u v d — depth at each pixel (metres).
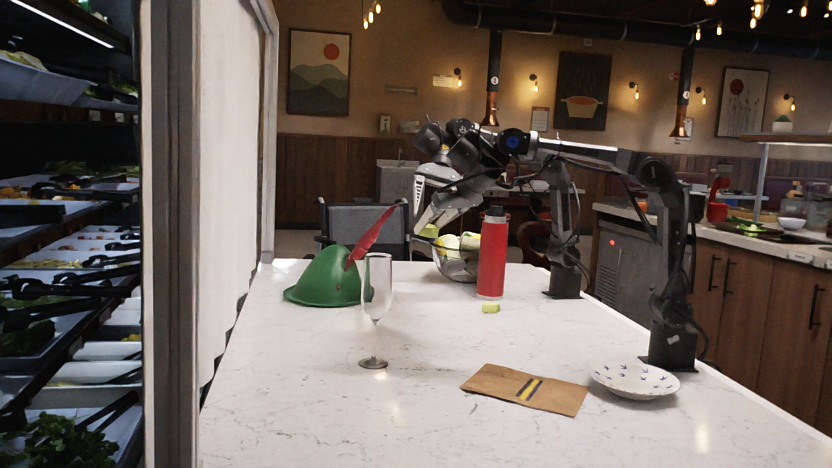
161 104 0.598
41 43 2.392
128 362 1.648
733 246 2.636
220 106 1.104
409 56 7.688
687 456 0.881
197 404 0.676
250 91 1.676
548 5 7.307
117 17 2.440
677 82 8.493
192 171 0.613
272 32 1.938
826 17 6.251
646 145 8.545
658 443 0.916
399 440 0.883
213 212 1.048
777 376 2.389
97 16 2.136
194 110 0.609
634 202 1.259
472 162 1.191
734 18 7.489
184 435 0.652
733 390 1.136
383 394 1.037
